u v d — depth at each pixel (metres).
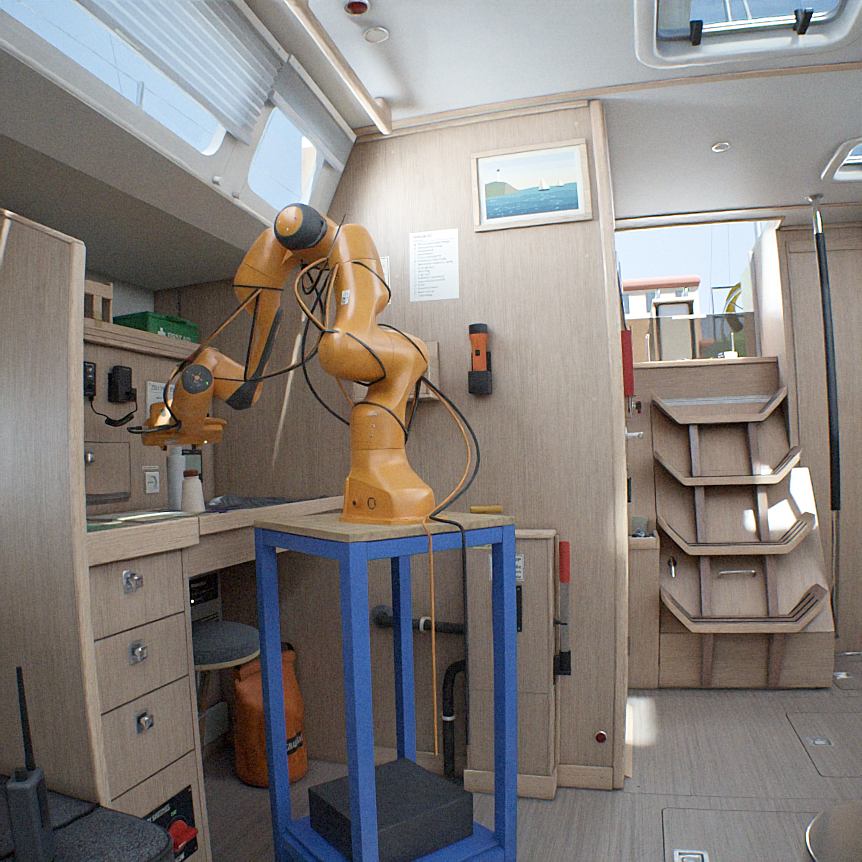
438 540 1.212
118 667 1.091
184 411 1.483
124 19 1.067
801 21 1.367
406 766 1.483
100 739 0.945
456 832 1.310
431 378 1.869
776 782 1.699
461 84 1.723
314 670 2.057
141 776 1.118
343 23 1.432
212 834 1.590
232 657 1.605
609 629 1.787
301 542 1.240
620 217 2.786
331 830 1.306
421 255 1.965
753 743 1.971
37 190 1.351
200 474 2.097
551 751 1.754
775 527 2.649
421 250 1.965
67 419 0.941
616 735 1.770
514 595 1.319
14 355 0.981
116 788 1.054
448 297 1.938
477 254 1.910
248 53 1.401
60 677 0.951
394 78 1.686
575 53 1.563
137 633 1.144
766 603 2.487
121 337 1.742
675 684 2.536
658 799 1.690
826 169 2.165
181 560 1.282
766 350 3.236
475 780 1.812
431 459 1.955
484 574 1.816
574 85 1.721
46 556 0.957
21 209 1.446
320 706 2.051
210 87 1.350
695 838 1.475
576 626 1.817
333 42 1.416
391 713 1.995
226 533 1.432
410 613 1.602
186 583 1.290
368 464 1.311
